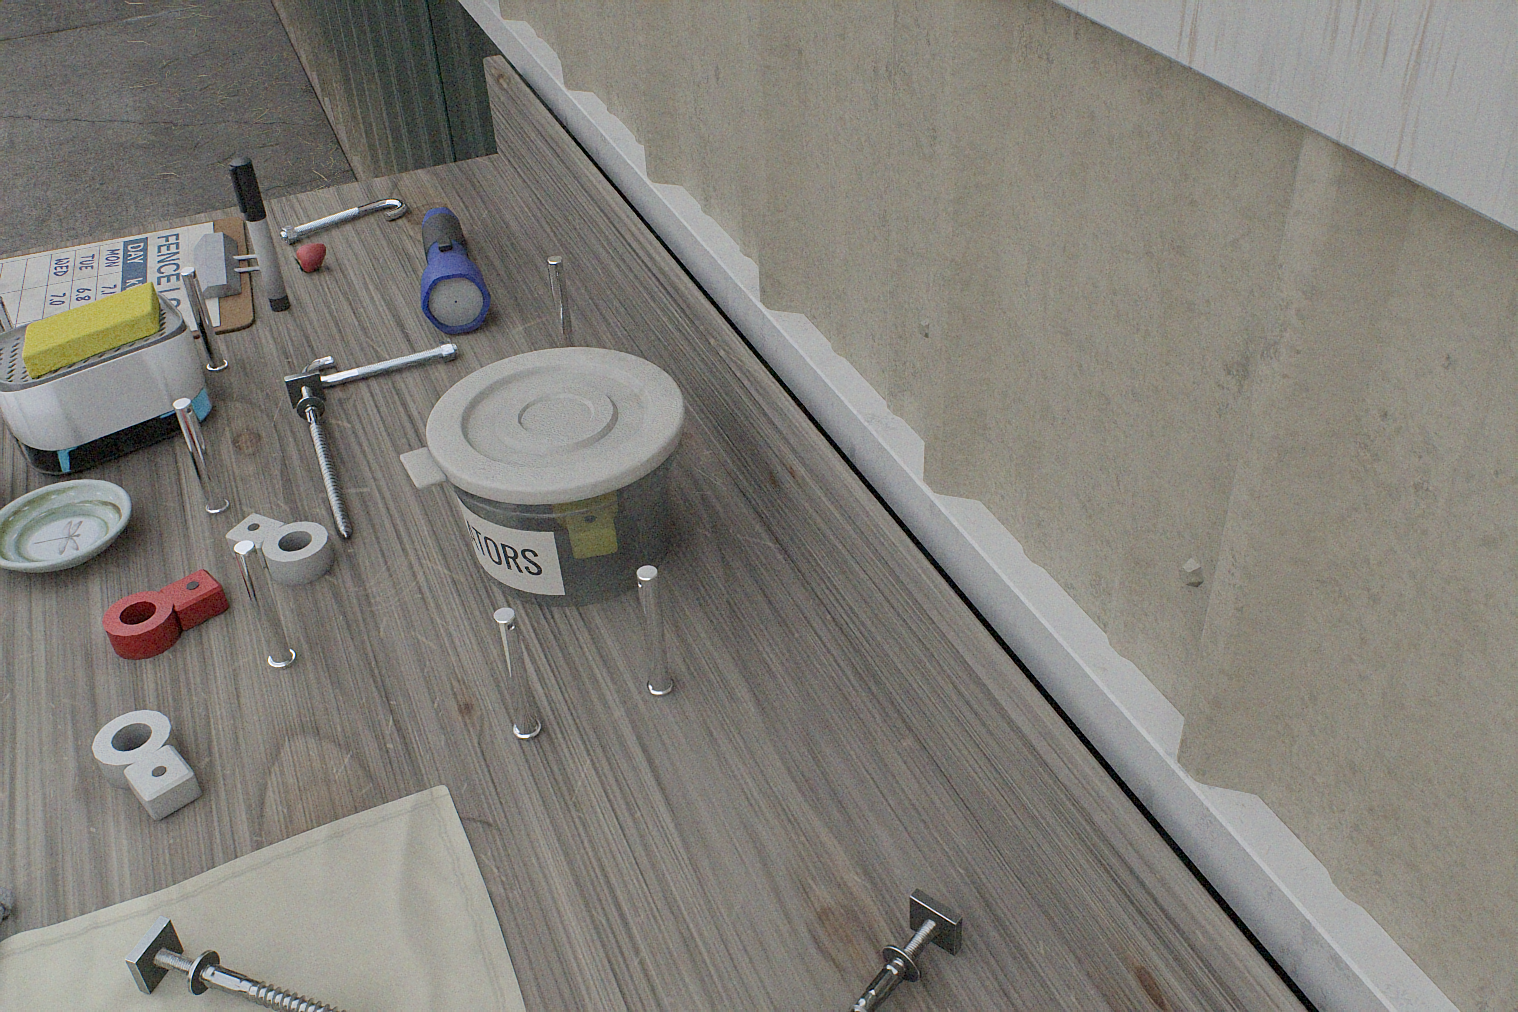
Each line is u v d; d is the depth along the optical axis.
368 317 1.180
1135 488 0.601
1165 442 0.574
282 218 1.346
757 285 0.955
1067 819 0.622
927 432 0.745
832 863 0.706
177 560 0.926
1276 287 0.459
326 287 1.227
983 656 0.677
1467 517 0.430
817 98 0.807
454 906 0.693
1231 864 0.575
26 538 0.937
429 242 1.212
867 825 0.724
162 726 0.775
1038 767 0.635
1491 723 0.448
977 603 0.738
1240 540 0.515
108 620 0.849
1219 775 0.582
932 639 0.711
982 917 0.676
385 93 2.556
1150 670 0.636
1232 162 0.491
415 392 1.082
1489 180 0.364
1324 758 0.534
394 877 0.708
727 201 1.001
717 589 0.880
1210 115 0.492
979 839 0.714
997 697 0.657
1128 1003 0.614
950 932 0.650
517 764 0.768
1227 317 0.517
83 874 0.719
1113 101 0.546
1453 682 0.459
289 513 0.963
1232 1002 0.531
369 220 1.333
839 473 0.802
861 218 0.795
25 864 0.726
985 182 0.643
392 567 0.911
